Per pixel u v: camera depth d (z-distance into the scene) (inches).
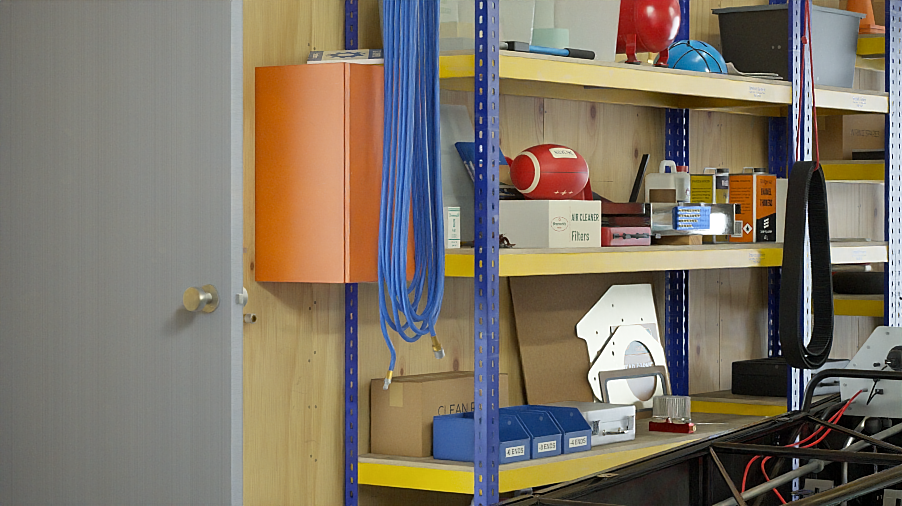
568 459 250.43
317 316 247.00
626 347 295.66
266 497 240.15
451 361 267.98
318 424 247.32
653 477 188.79
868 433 227.26
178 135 189.56
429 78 233.65
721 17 310.56
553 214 248.95
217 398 187.18
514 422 246.19
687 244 275.96
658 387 300.33
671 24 270.28
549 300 283.87
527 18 268.09
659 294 308.33
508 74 239.82
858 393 214.11
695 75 273.31
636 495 186.32
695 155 316.24
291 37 242.87
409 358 261.05
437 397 249.87
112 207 194.46
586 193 271.38
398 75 230.58
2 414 203.37
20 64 201.37
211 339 187.52
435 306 231.85
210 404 187.67
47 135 199.34
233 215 186.25
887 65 321.56
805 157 297.47
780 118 333.97
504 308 277.15
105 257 195.06
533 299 280.92
